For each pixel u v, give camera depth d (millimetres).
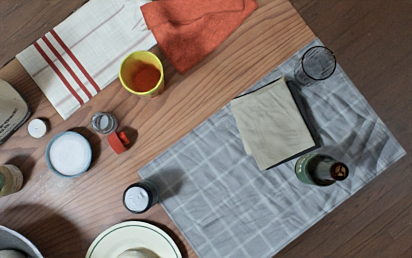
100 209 948
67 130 960
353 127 958
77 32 960
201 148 955
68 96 954
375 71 1908
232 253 940
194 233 943
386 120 1894
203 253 940
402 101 1899
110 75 963
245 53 971
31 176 953
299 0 1930
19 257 901
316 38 971
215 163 953
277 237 942
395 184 1875
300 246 1858
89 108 963
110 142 914
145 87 964
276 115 947
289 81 947
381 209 1868
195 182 951
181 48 968
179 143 956
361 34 1919
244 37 973
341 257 1855
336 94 963
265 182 950
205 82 967
